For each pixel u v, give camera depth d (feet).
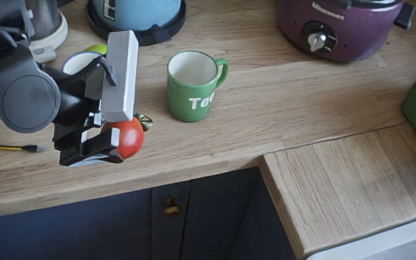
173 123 2.523
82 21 2.955
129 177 2.288
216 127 2.538
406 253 2.475
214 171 2.469
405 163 2.529
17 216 2.533
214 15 3.125
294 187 2.357
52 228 2.759
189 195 2.884
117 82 1.418
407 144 2.617
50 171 2.254
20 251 2.884
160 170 2.333
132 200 2.768
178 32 2.979
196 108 2.433
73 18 2.965
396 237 2.270
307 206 2.296
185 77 2.583
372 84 2.890
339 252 2.192
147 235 3.228
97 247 3.155
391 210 2.329
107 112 1.396
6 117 1.235
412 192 2.412
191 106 2.412
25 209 2.220
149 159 2.365
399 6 2.655
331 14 2.631
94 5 2.813
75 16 2.979
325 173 2.430
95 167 2.300
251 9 3.212
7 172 2.219
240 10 3.191
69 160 1.679
